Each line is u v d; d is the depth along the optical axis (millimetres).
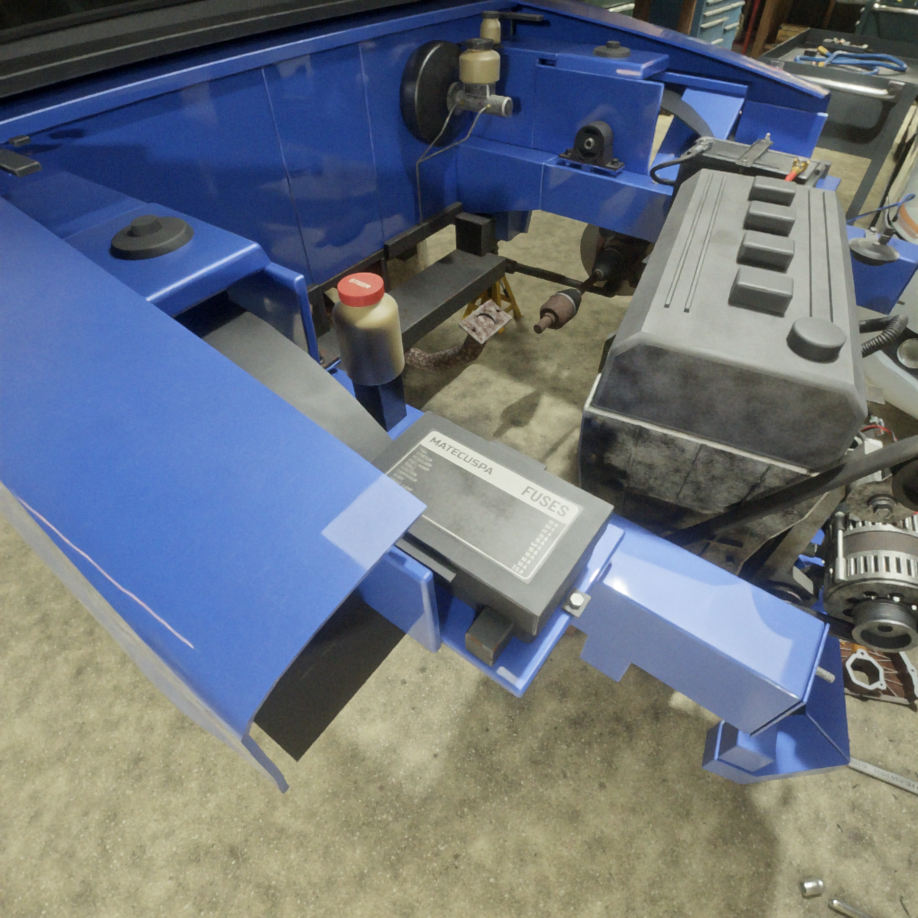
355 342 558
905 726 1097
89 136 746
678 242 620
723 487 579
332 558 324
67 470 344
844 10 4841
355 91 1083
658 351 498
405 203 1358
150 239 536
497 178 1397
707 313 518
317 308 1287
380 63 1099
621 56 1133
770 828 985
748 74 1225
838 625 623
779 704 464
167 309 499
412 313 1356
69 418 365
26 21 1908
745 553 637
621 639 565
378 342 561
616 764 1074
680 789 1038
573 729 1122
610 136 1197
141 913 910
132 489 339
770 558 664
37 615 1314
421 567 363
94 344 405
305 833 1000
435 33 1178
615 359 525
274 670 292
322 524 335
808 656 466
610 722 1130
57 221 615
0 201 522
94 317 423
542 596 392
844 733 687
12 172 594
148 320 424
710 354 479
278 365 551
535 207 1384
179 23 848
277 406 384
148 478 343
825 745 678
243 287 620
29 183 713
